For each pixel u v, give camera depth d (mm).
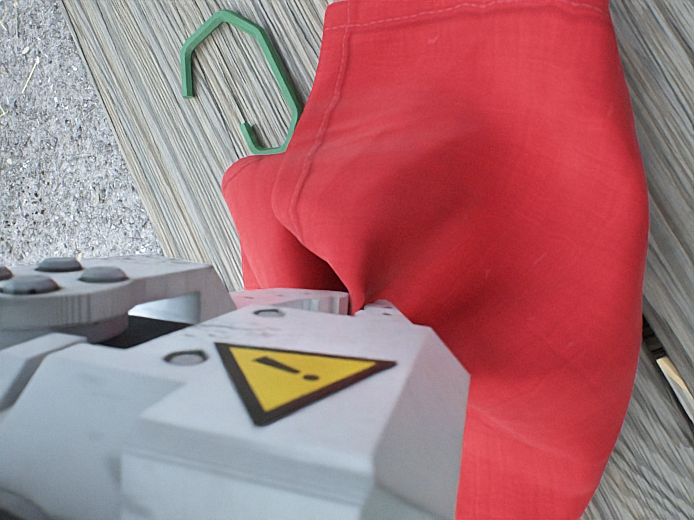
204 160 203
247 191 161
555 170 142
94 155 1570
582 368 124
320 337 62
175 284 79
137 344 67
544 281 138
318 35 177
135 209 1501
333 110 164
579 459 133
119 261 84
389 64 163
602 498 143
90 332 64
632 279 124
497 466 152
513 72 145
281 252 143
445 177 138
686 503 134
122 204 1525
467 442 157
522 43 140
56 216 1667
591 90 127
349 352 57
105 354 52
